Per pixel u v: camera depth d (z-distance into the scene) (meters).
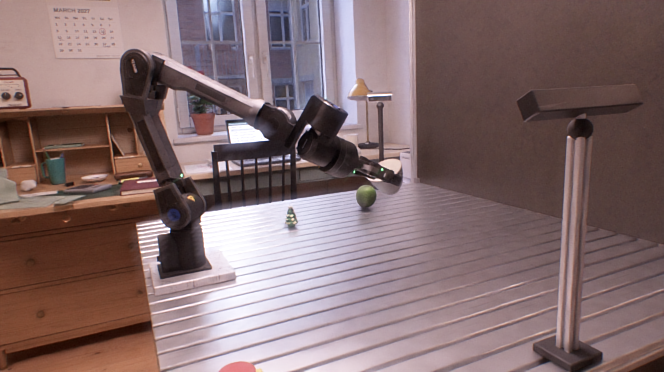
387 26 2.875
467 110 1.495
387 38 2.893
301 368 0.609
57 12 2.152
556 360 0.587
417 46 1.693
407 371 0.589
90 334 2.183
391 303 0.780
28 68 2.146
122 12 2.269
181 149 2.492
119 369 1.882
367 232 1.184
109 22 2.247
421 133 1.740
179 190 0.950
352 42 2.841
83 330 2.006
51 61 2.179
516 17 1.270
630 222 1.055
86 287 1.983
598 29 1.064
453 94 1.547
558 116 0.526
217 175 2.035
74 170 2.264
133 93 0.844
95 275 1.989
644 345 0.623
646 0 0.964
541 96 0.503
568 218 0.569
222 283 0.900
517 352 0.619
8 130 2.125
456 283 0.848
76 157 2.258
